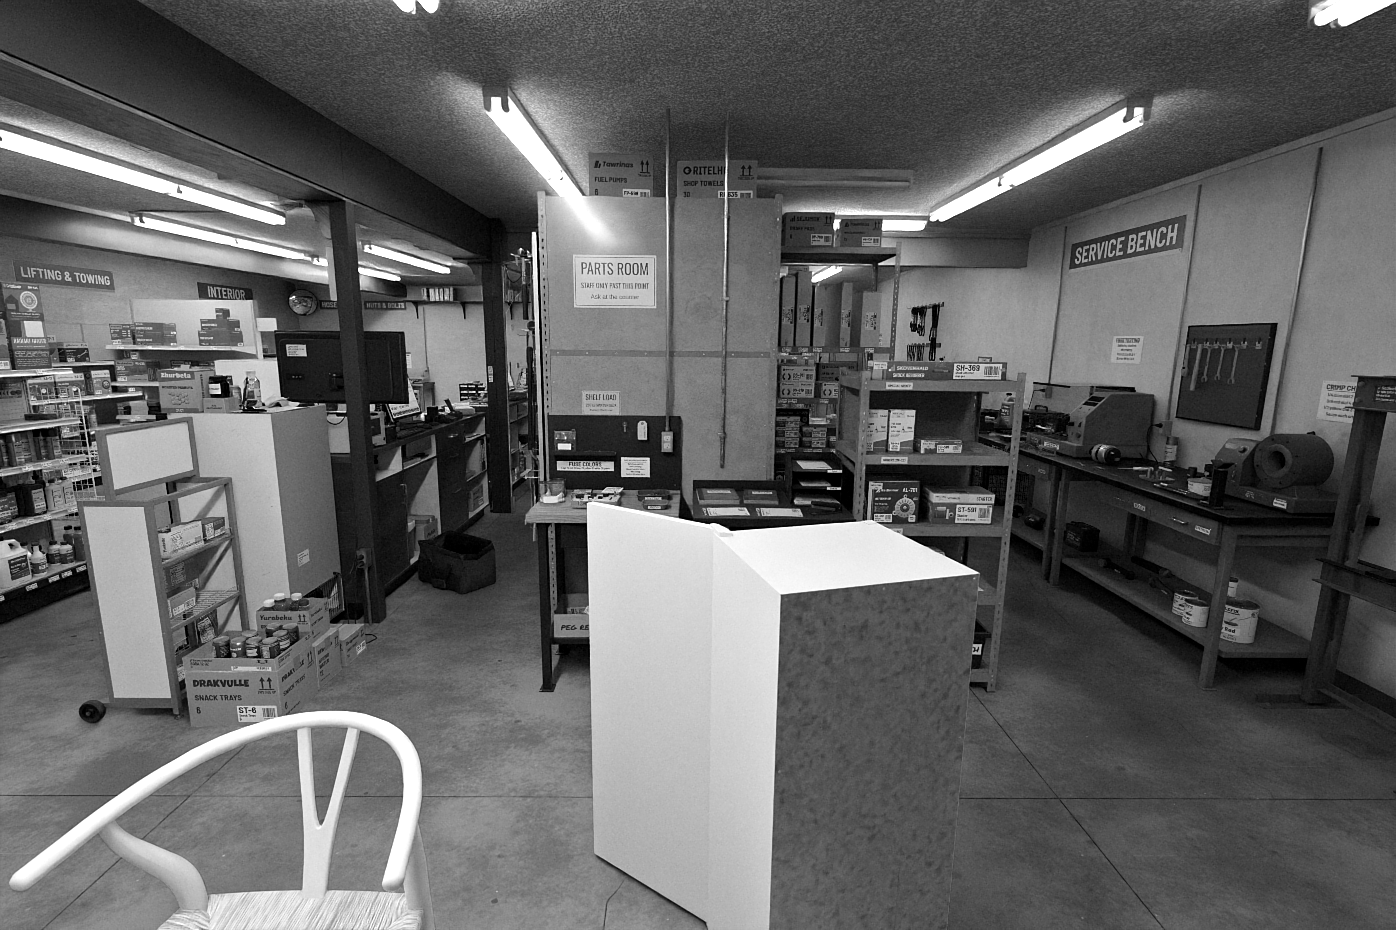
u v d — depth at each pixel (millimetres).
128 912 1914
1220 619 3162
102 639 2816
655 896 1988
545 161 3646
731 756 1582
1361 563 2914
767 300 3311
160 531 3079
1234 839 2242
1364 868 2122
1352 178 3182
